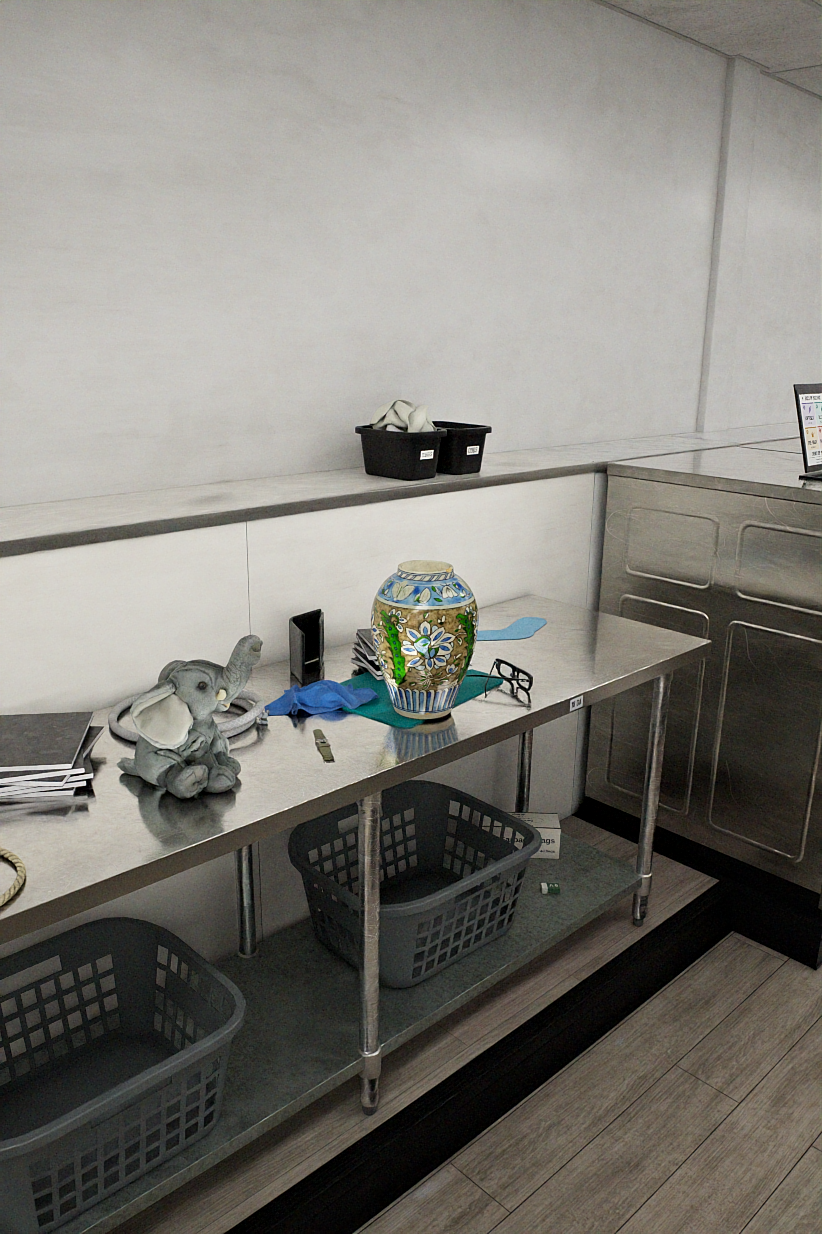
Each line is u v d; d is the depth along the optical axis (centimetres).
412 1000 209.5
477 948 226.9
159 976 219.3
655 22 316.4
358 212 253.2
